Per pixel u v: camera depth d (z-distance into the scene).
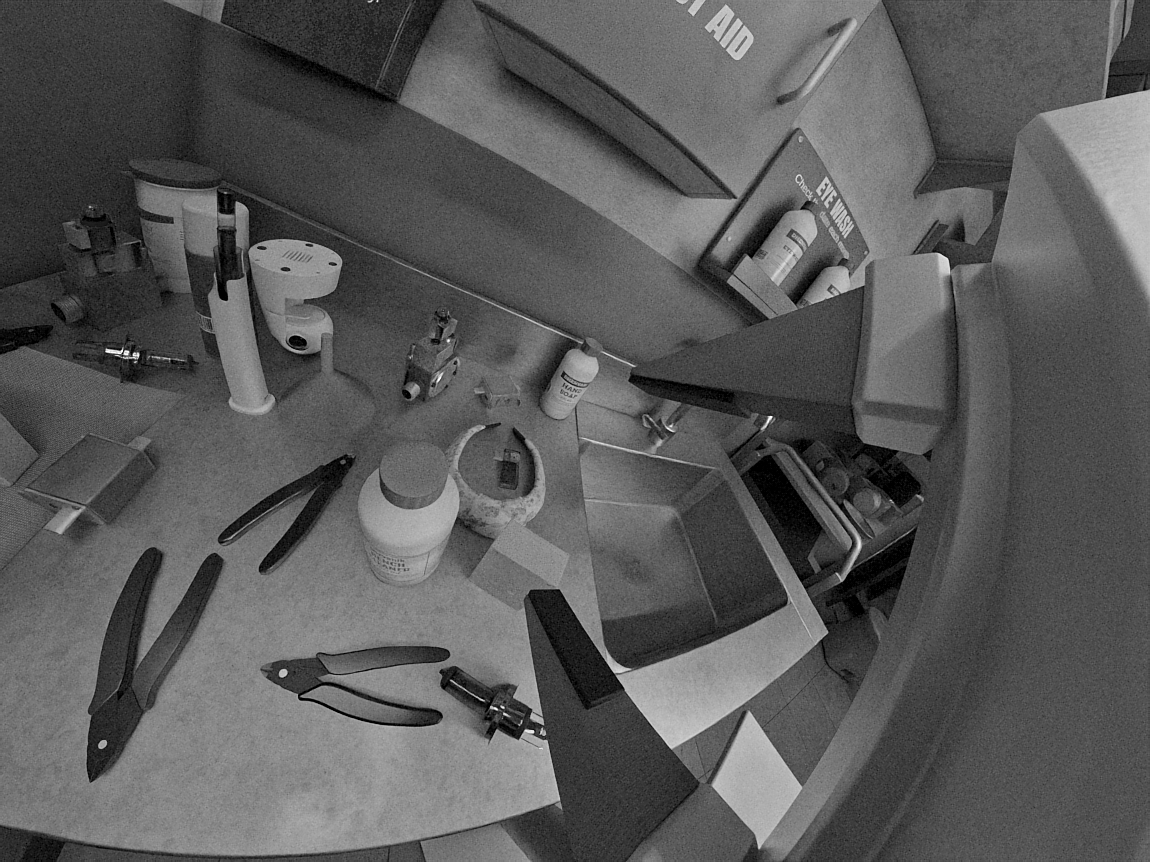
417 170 0.274
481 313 0.389
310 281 0.187
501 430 0.356
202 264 0.116
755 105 0.208
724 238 0.409
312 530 0.141
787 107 0.212
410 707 0.096
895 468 1.906
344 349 0.281
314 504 0.150
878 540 0.425
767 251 0.384
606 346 0.499
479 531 0.216
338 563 0.138
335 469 0.181
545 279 0.405
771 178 0.363
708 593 0.495
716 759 0.538
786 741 0.639
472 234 0.341
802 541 0.850
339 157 0.232
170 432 0.099
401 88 0.210
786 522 0.935
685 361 0.058
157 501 0.073
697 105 0.203
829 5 0.151
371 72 0.168
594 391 0.527
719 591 0.479
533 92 0.259
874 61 0.275
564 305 0.436
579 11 0.143
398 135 0.244
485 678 0.136
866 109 0.324
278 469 0.150
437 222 0.318
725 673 0.219
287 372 0.208
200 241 0.108
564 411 0.436
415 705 0.101
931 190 0.404
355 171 0.249
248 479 0.128
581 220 0.367
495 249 0.361
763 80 0.195
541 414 0.432
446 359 0.325
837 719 0.768
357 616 0.122
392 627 0.130
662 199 0.373
